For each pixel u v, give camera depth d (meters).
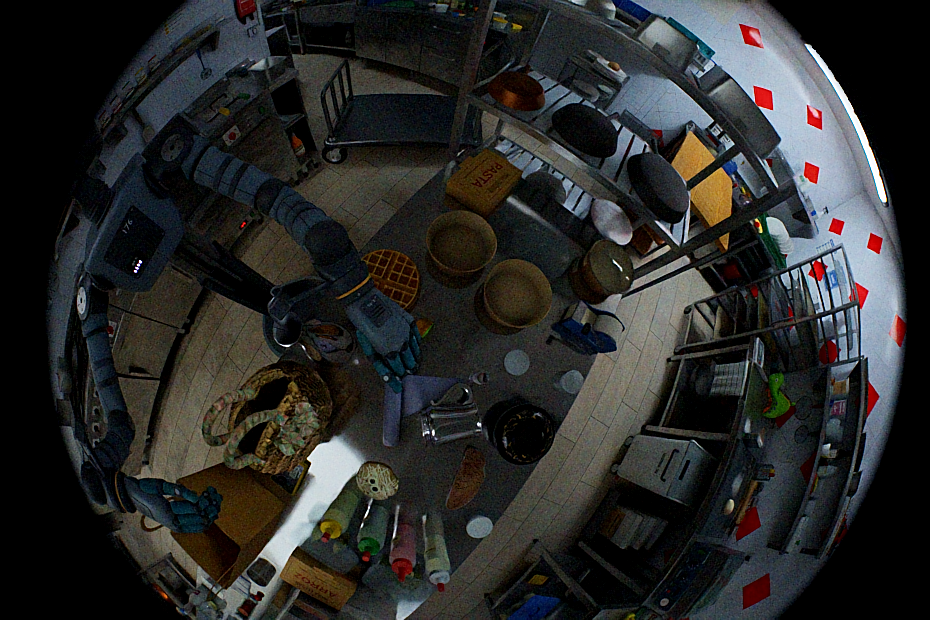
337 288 0.315
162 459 0.819
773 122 0.738
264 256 1.403
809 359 0.832
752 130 0.273
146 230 0.198
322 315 0.604
